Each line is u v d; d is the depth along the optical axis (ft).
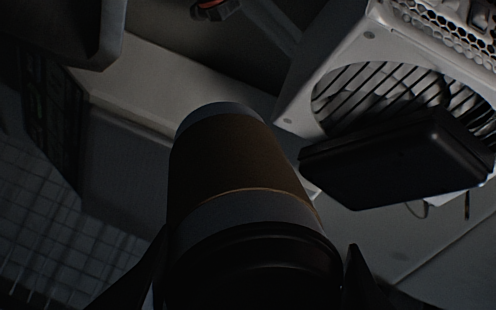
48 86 2.140
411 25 1.301
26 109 2.502
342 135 1.616
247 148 0.924
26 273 6.596
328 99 1.688
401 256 2.819
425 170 1.484
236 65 2.056
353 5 1.395
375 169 1.551
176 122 1.927
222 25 1.914
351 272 0.821
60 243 6.784
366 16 1.272
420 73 1.417
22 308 5.773
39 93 2.249
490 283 2.766
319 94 1.535
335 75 1.520
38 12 1.822
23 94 2.416
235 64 2.054
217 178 0.871
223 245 0.781
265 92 2.042
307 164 1.668
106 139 1.999
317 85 1.566
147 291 0.729
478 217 2.341
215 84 2.004
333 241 2.912
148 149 1.962
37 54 1.834
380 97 1.470
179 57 2.009
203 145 0.943
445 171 1.461
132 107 1.917
